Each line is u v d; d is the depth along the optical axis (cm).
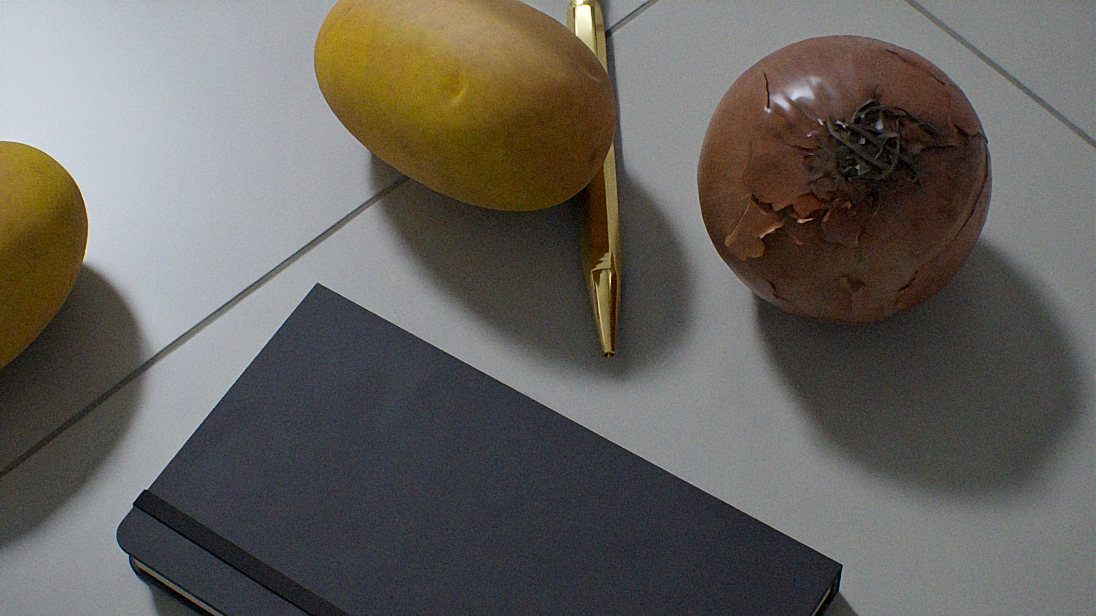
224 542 50.9
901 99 50.2
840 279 50.5
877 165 49.4
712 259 56.3
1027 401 53.2
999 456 52.4
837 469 52.6
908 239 50.1
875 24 60.4
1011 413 53.1
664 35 60.6
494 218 57.5
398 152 54.2
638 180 57.9
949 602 50.3
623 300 55.8
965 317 54.7
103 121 60.4
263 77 60.8
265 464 52.1
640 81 59.8
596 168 55.1
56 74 61.5
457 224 57.5
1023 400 53.2
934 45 59.8
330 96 55.6
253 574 50.3
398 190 58.3
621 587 49.6
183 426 54.6
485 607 49.5
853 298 50.7
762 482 52.5
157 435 54.5
